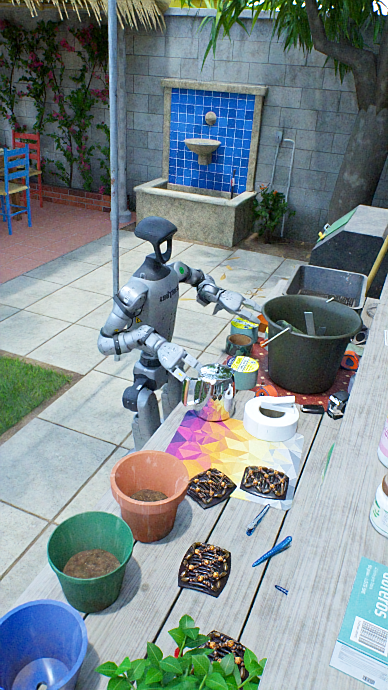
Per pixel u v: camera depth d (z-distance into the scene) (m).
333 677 0.511
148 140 6.333
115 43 2.599
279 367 1.693
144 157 6.447
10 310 4.051
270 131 5.724
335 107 5.369
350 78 5.205
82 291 4.449
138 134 6.352
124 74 5.634
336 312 1.773
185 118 5.989
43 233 5.789
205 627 0.985
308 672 0.514
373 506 0.679
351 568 0.625
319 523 0.684
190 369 3.438
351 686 0.505
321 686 0.503
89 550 1.067
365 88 4.223
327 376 1.675
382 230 2.877
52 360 3.437
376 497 0.671
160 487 1.213
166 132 6.123
